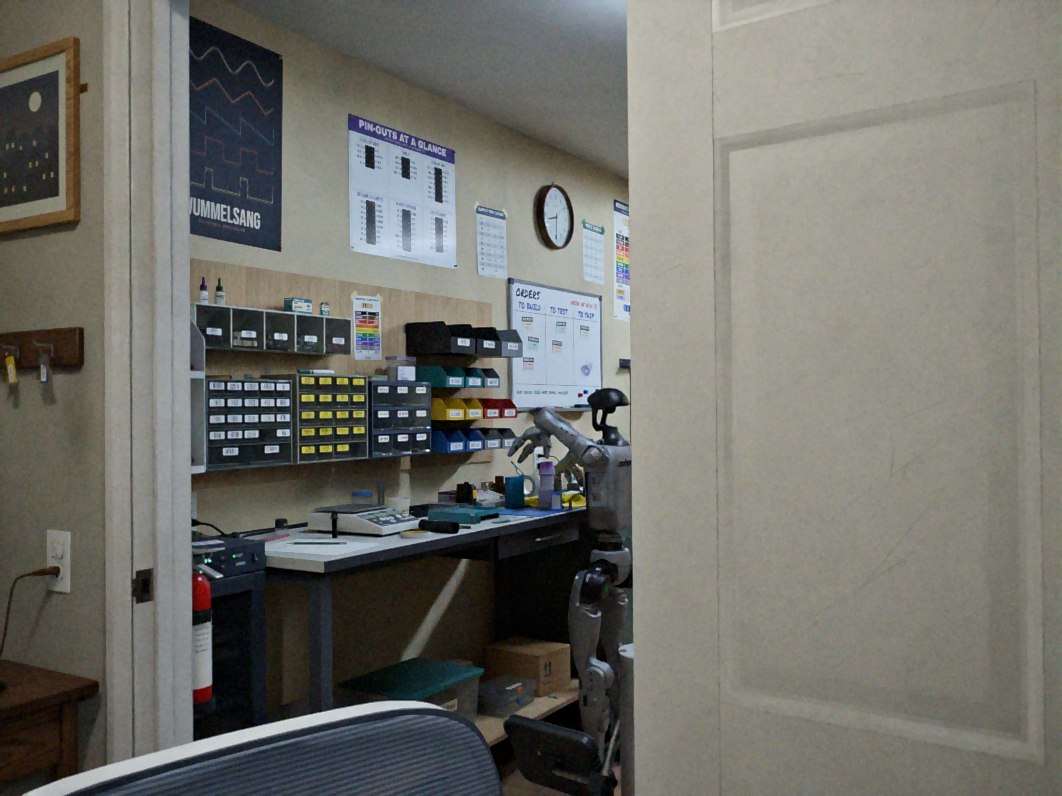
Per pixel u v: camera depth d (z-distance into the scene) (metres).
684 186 1.124
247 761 0.752
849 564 1.009
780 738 1.052
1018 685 0.917
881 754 0.987
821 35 1.026
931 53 0.959
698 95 1.113
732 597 1.094
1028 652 0.912
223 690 2.446
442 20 2.993
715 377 1.100
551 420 3.228
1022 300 0.916
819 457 1.029
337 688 3.202
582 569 3.893
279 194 3.009
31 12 1.893
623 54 3.298
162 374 1.765
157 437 1.754
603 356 4.861
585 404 4.574
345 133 3.270
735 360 1.094
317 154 3.155
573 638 3.281
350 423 3.133
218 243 2.806
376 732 0.829
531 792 3.205
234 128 2.860
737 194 1.092
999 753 0.921
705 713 1.106
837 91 1.016
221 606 2.458
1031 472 0.908
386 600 3.419
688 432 1.120
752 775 1.071
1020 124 0.917
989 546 0.929
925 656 0.963
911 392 0.972
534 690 3.555
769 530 1.063
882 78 0.988
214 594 2.259
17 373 1.912
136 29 1.739
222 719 2.455
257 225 2.932
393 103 3.487
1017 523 0.919
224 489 2.813
